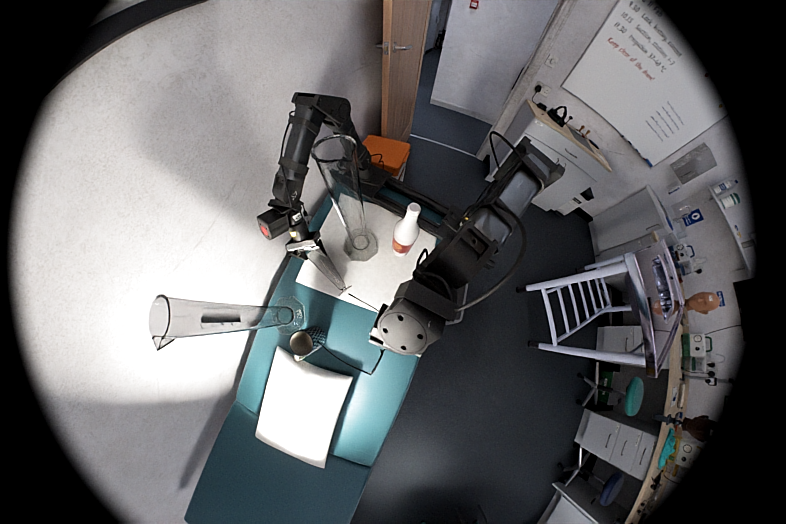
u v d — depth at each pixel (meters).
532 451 0.694
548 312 0.848
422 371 0.965
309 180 0.668
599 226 1.235
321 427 0.369
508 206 0.175
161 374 0.209
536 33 0.648
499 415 0.841
